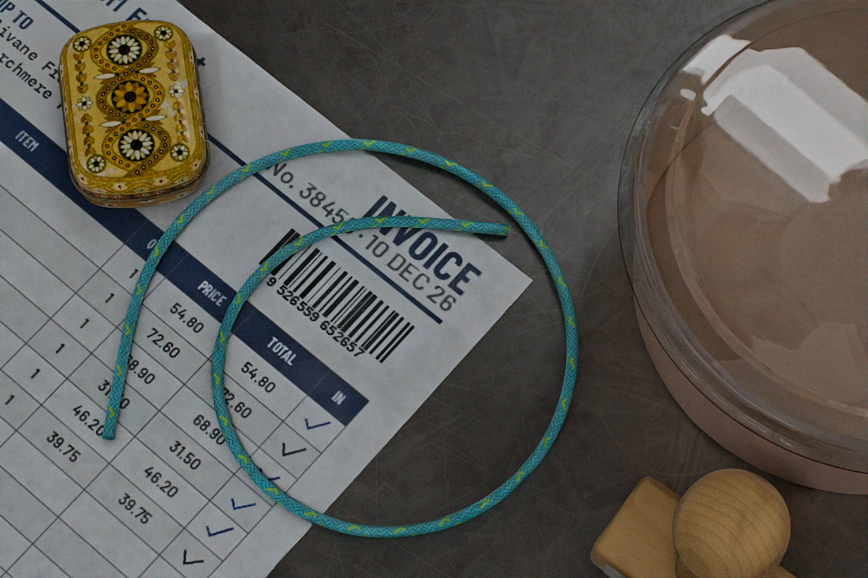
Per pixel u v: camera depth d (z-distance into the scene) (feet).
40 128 2.283
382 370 2.182
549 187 2.264
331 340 2.194
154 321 2.200
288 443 2.151
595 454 2.152
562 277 2.210
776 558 1.884
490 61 2.321
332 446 2.150
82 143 2.203
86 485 2.132
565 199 2.259
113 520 2.119
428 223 2.232
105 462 2.141
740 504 1.870
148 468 2.139
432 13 2.343
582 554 2.112
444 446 2.153
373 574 2.102
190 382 2.175
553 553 2.112
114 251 2.229
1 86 2.301
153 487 2.132
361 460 2.145
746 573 1.878
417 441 2.155
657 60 2.324
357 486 2.136
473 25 2.338
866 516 2.130
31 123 2.285
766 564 1.879
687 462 2.150
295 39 2.329
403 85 2.309
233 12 2.341
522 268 2.228
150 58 2.240
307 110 2.294
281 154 2.259
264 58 2.319
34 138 2.278
